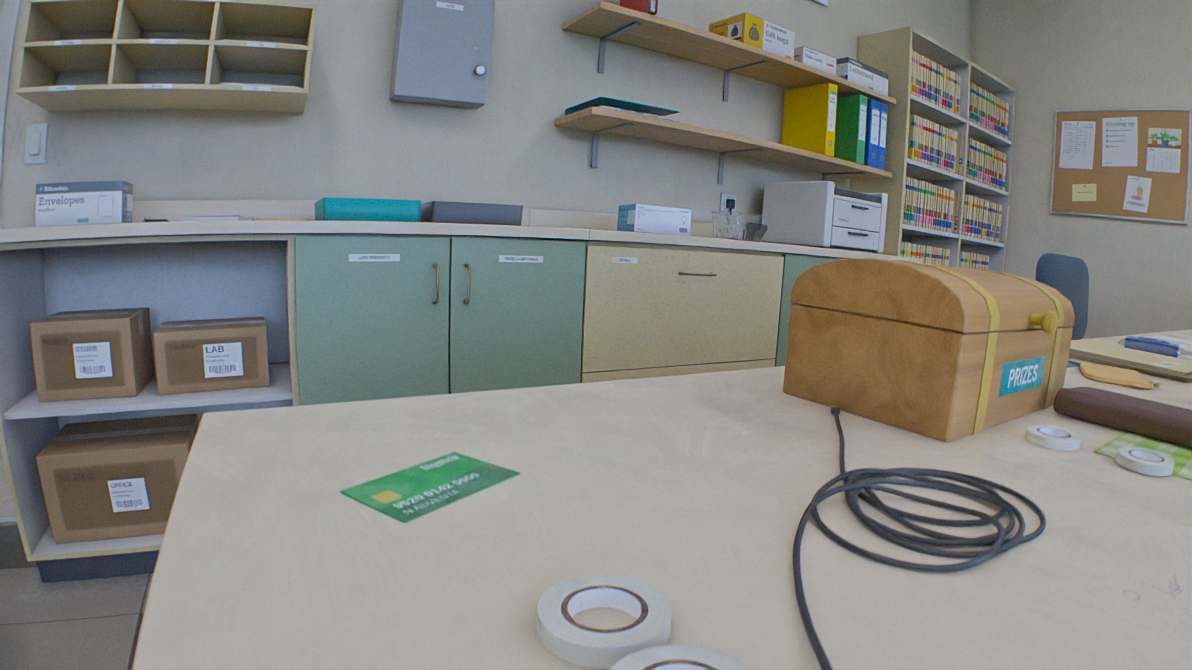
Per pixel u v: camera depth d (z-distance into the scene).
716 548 0.275
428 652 0.183
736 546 0.278
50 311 1.272
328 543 0.242
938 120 3.097
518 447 0.390
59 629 0.944
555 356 1.786
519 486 0.328
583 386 0.565
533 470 0.353
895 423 0.490
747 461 0.394
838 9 2.800
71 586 1.102
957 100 3.002
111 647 0.957
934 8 3.254
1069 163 3.107
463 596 0.219
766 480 0.362
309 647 0.174
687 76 2.389
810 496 0.341
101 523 1.173
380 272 1.454
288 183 1.650
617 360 1.911
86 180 1.282
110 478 1.181
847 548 0.277
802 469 0.384
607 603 0.221
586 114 1.914
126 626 1.038
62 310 1.295
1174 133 2.578
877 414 0.503
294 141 1.632
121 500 1.201
